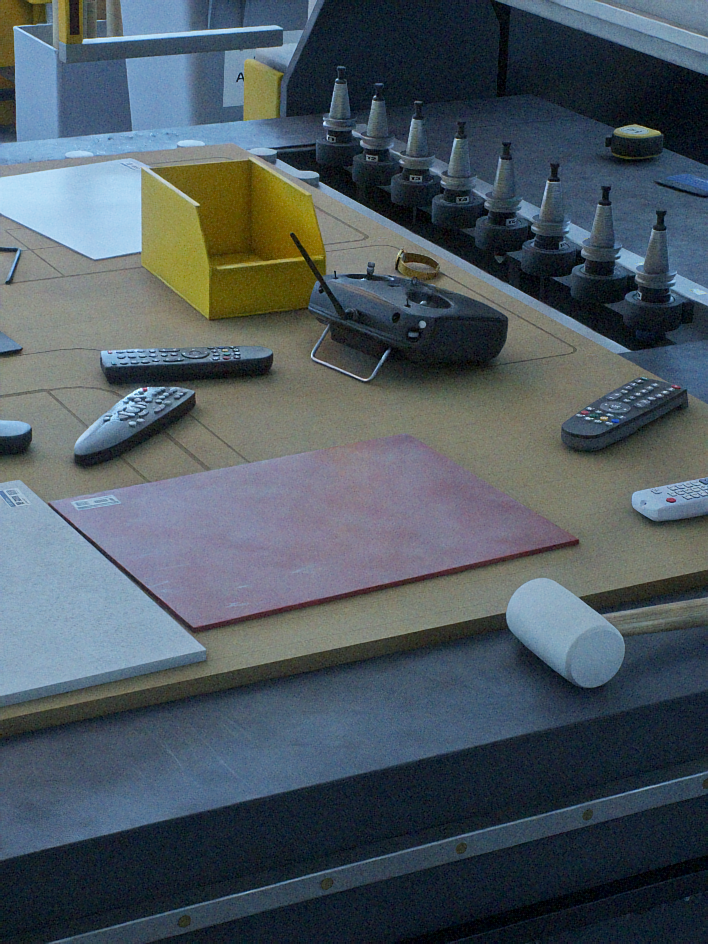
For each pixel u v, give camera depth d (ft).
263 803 5.676
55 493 7.169
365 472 7.367
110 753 5.759
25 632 6.195
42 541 6.750
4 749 5.761
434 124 11.991
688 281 9.321
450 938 6.074
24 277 9.201
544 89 13.065
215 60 16.294
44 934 5.459
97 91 18.175
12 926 5.446
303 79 12.127
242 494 7.168
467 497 7.203
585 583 6.677
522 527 6.998
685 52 9.595
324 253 8.891
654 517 7.065
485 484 7.306
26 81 18.603
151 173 9.153
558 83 13.047
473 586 6.633
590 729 6.117
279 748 5.810
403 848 5.867
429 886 6.040
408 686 6.144
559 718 6.005
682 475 7.473
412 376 8.267
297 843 5.774
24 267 9.324
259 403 7.963
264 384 8.141
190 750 5.786
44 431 7.654
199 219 8.737
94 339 8.531
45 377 8.136
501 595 6.583
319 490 7.217
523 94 13.084
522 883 6.198
